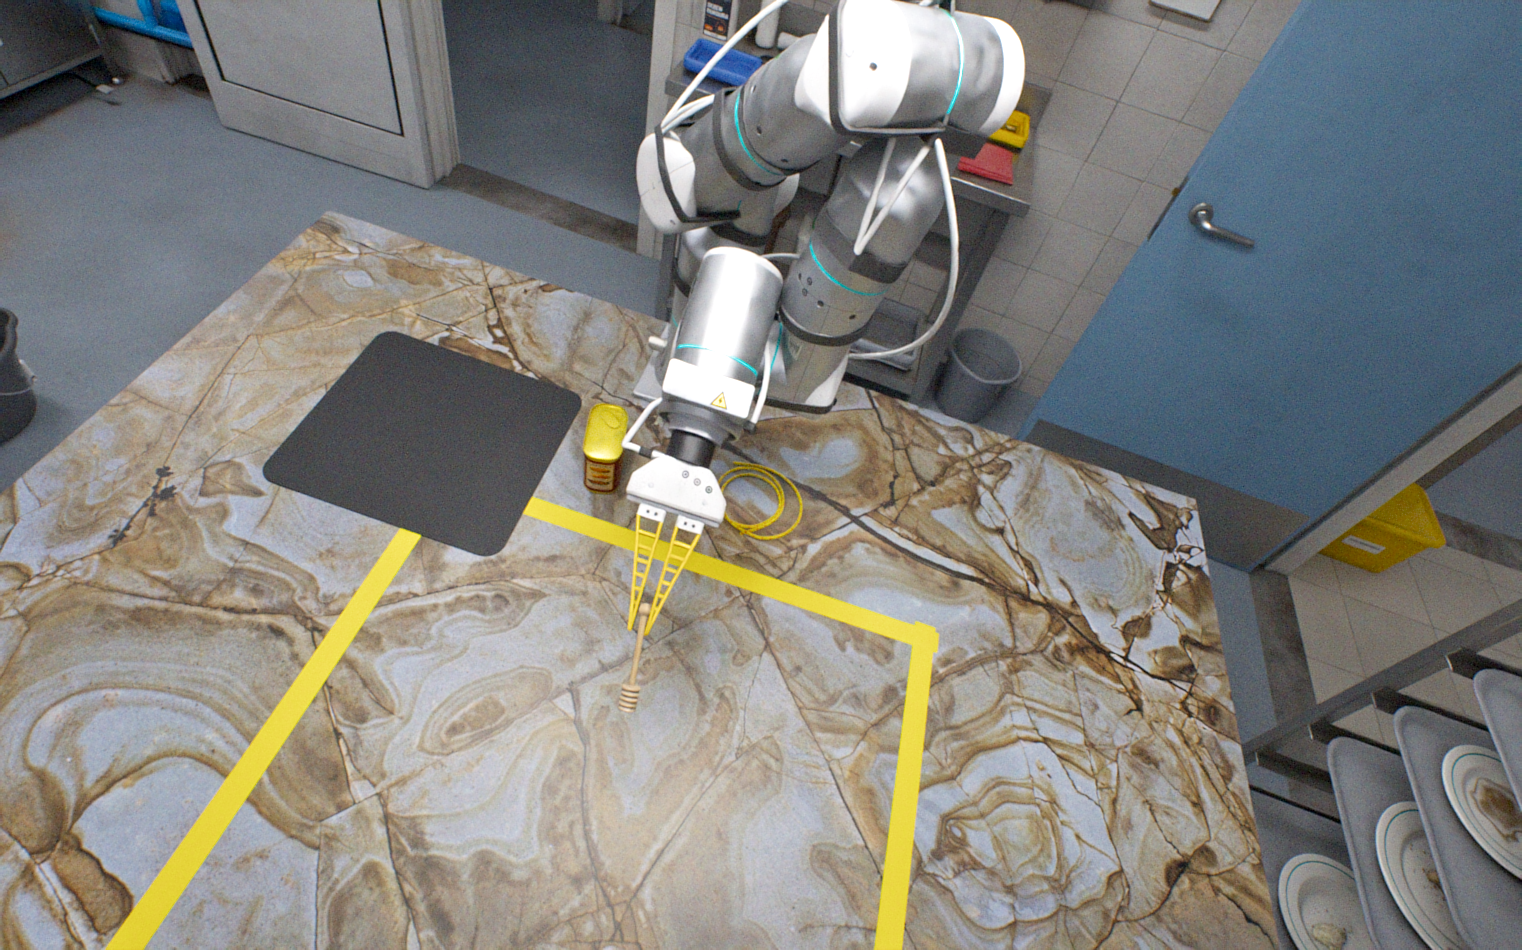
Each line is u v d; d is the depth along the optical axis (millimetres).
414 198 2870
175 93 2998
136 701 840
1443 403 1885
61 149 2678
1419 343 1802
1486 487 2972
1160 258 1844
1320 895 1363
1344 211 1655
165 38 2834
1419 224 1632
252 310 1218
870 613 1081
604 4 4020
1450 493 2909
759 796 898
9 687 827
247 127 2896
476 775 856
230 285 2432
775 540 1129
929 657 1054
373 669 907
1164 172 2154
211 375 1126
